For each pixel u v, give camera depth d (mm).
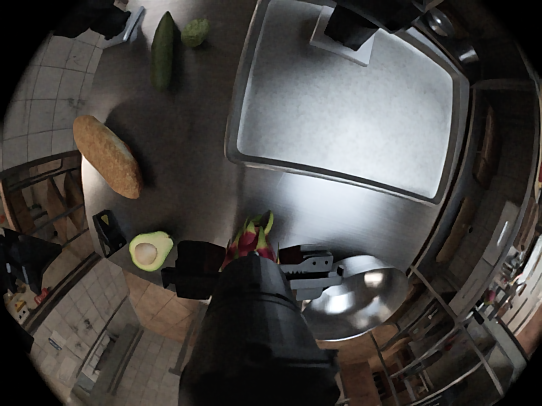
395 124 210
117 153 171
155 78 145
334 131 216
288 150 225
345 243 284
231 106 185
